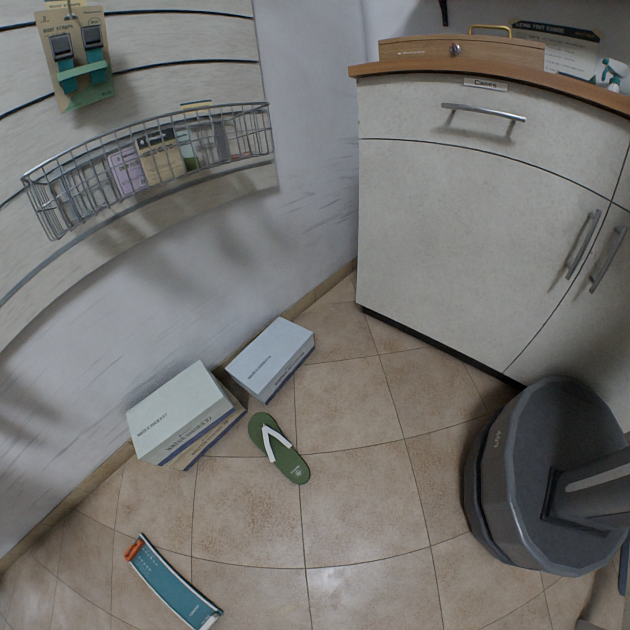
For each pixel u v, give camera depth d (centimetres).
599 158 13.1
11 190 11.7
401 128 38.5
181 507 44.5
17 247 16.7
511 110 20.9
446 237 48.7
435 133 34.7
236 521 43.1
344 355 82.4
